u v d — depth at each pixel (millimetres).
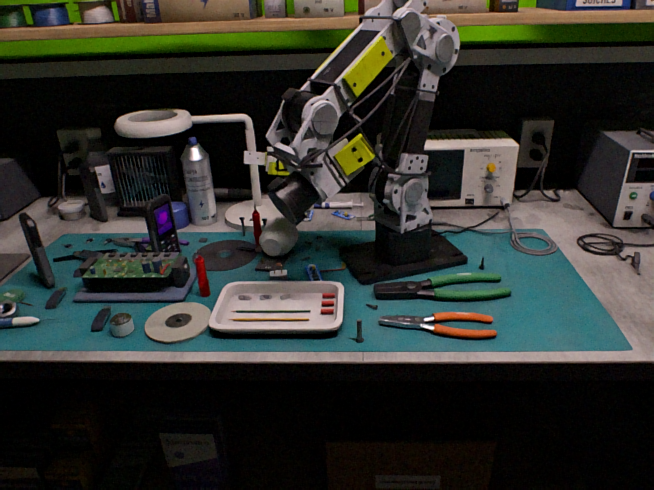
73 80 1211
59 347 729
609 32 1118
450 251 927
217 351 712
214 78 1197
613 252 919
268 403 1552
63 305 825
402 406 1512
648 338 708
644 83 1165
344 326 753
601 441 1584
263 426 1470
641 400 1008
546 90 1181
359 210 1142
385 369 686
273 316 777
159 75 1198
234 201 1213
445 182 1096
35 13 961
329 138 689
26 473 1240
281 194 703
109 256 871
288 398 1568
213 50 1168
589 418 1662
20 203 1191
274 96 1212
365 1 941
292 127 702
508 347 700
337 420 1478
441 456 1172
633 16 874
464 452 1164
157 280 869
